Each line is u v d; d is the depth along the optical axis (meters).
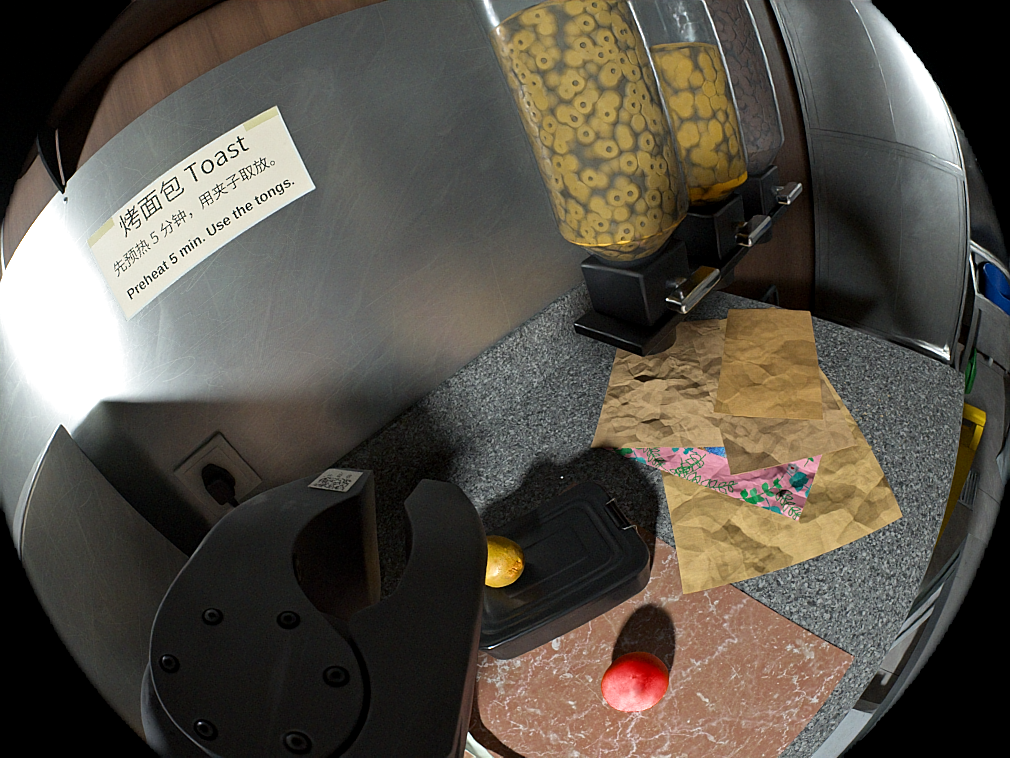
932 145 0.647
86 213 0.260
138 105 0.260
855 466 0.349
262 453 0.468
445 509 0.119
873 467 0.334
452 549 0.096
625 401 0.577
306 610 0.068
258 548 0.082
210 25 0.269
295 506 0.104
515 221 0.579
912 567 0.224
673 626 0.321
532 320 0.639
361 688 0.054
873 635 0.204
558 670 0.325
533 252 0.613
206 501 0.428
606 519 0.379
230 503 0.425
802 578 0.296
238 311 0.408
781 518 0.355
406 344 0.543
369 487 0.140
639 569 0.326
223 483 0.412
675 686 0.272
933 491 0.263
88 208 0.260
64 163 0.215
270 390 0.455
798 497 0.361
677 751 0.219
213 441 0.419
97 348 0.311
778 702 0.213
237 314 0.409
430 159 0.482
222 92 0.314
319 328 0.471
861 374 0.434
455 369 0.598
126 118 0.256
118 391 0.338
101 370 0.319
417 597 0.078
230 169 0.353
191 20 0.248
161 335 0.360
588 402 0.606
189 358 0.387
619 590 0.331
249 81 0.327
